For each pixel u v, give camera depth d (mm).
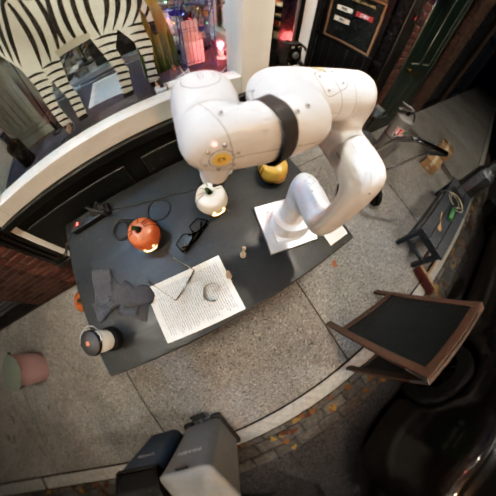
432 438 397
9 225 490
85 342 410
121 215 745
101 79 828
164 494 354
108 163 671
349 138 271
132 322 578
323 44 1425
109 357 514
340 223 373
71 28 336
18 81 391
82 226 687
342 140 275
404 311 904
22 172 553
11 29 206
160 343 555
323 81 190
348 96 203
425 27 756
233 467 549
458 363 704
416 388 833
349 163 268
